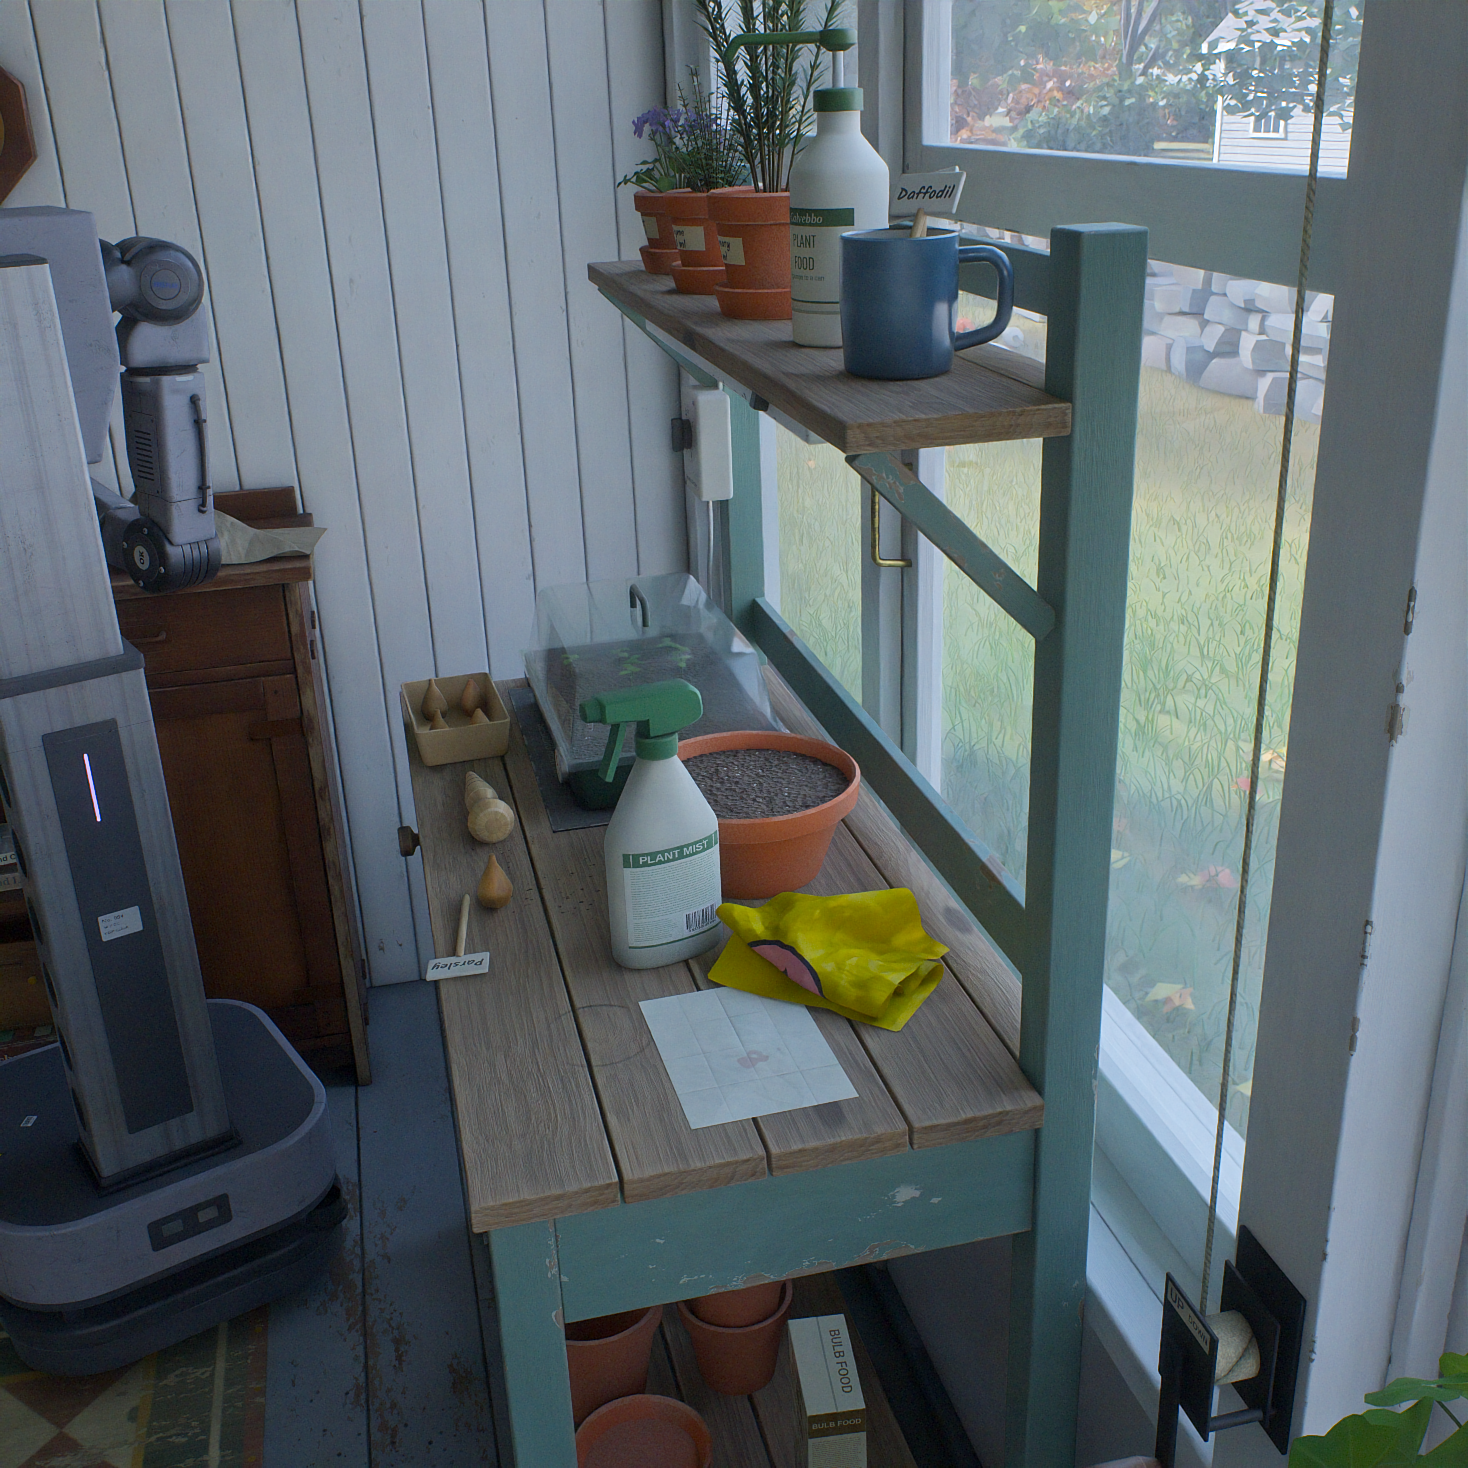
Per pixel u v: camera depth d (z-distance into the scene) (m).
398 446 2.531
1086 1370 1.443
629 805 1.293
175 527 1.955
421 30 2.323
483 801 1.559
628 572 2.699
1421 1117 0.882
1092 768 1.067
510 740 1.821
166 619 2.242
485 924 1.421
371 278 2.430
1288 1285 0.940
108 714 1.777
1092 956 1.125
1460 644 0.771
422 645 2.659
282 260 2.391
